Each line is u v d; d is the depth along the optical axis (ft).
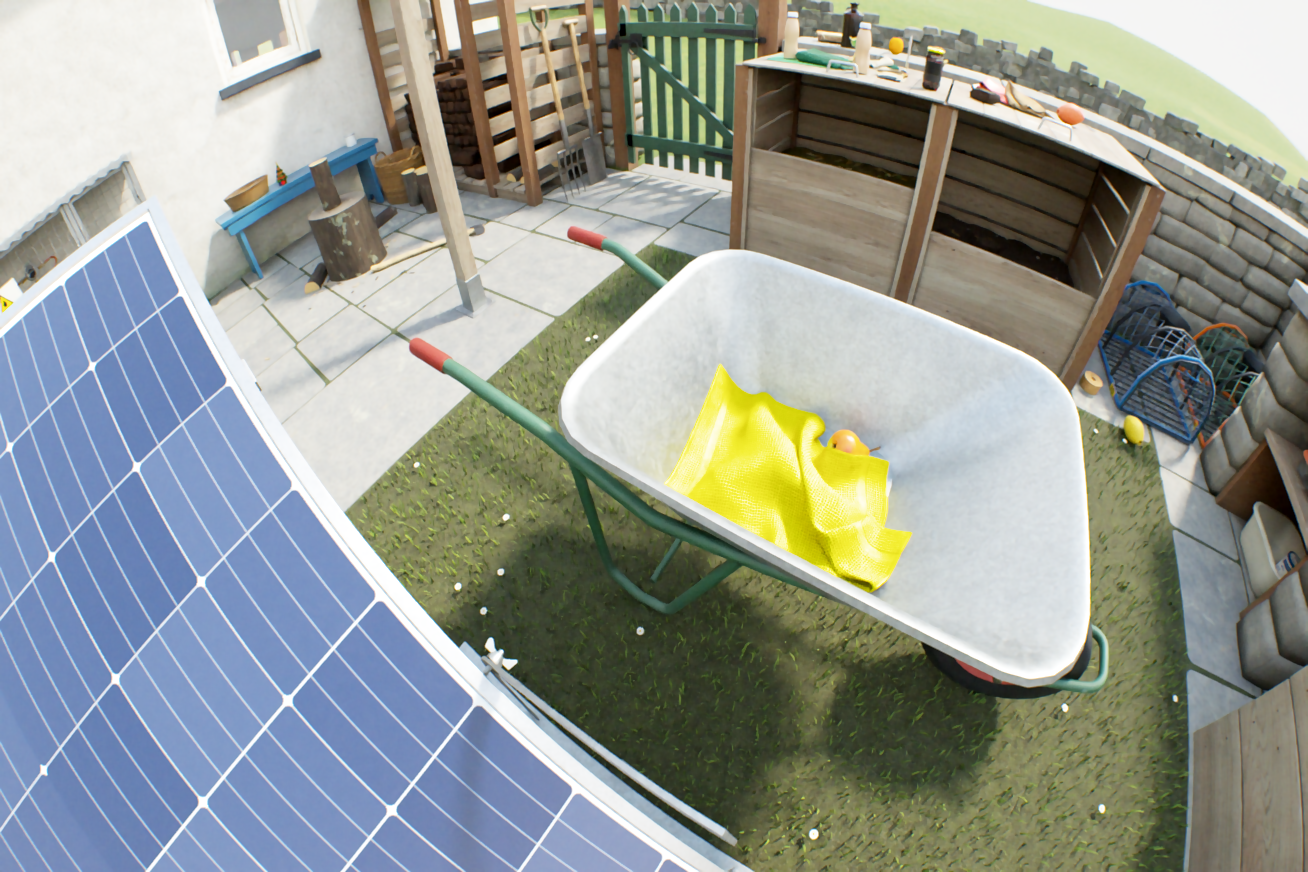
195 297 1.448
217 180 7.350
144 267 1.350
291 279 8.059
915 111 6.114
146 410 1.236
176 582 1.138
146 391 1.252
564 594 3.690
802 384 3.325
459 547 3.991
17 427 0.872
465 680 1.559
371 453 4.769
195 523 1.240
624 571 3.819
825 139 7.250
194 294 1.448
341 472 4.591
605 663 3.303
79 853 0.569
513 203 9.300
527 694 1.217
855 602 1.604
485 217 8.916
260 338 6.635
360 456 4.743
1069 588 1.532
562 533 4.081
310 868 1.028
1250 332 4.133
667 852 1.618
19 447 0.864
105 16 3.913
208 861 0.848
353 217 7.192
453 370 2.877
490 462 4.651
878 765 2.662
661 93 8.600
